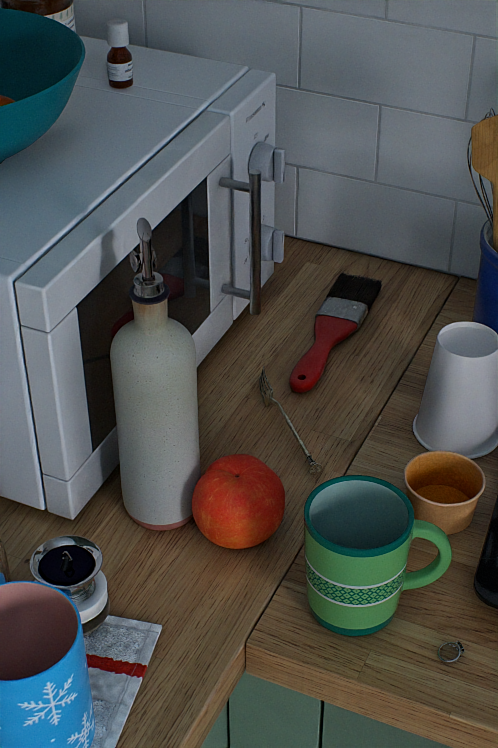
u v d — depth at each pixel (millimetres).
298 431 1234
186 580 1073
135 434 1049
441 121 1353
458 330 1187
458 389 1161
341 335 1343
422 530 991
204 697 973
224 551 1101
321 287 1442
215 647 1013
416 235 1452
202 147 1161
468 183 1383
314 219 1501
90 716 917
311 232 1514
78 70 1057
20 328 999
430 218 1430
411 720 982
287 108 1427
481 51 1286
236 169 1252
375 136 1399
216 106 1219
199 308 1278
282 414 1242
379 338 1361
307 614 1042
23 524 1128
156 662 1001
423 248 1458
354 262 1486
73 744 900
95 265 1024
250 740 1167
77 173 1104
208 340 1302
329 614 1011
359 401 1272
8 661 949
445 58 1308
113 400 1143
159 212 1112
